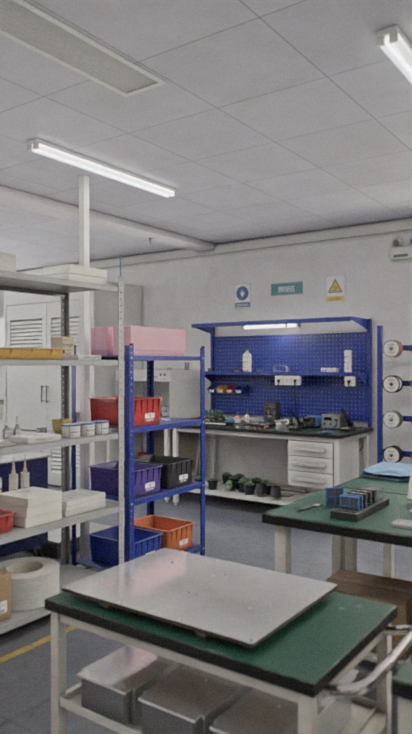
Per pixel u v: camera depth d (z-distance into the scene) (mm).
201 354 4392
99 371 6874
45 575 3324
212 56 2666
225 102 3134
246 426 5951
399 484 3178
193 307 7014
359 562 4420
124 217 5582
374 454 5821
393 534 2257
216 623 1474
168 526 4515
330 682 1347
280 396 6333
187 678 1655
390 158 3993
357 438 5703
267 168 4192
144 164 4103
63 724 1718
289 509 2636
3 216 5535
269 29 2451
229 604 1590
